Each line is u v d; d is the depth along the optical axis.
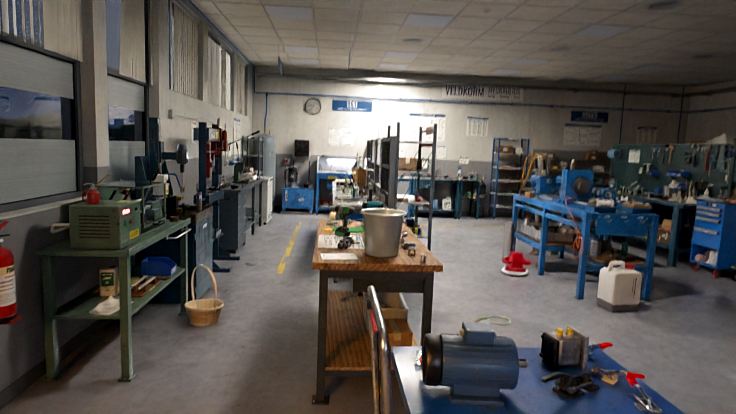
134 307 3.129
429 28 6.697
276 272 5.671
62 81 3.385
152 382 3.004
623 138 11.311
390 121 10.878
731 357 3.724
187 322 4.014
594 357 1.816
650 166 8.213
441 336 1.509
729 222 6.089
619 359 3.609
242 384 3.022
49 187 3.266
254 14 6.316
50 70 3.237
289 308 4.450
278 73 10.365
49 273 2.901
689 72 9.340
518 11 5.729
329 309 3.825
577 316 4.533
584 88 10.876
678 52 7.611
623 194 7.906
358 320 3.608
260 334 3.821
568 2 5.318
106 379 3.020
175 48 5.530
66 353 3.302
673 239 6.738
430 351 1.453
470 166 11.133
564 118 11.153
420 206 10.842
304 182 10.907
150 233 3.508
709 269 6.687
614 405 1.472
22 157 2.971
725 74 9.369
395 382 3.123
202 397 2.851
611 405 1.471
